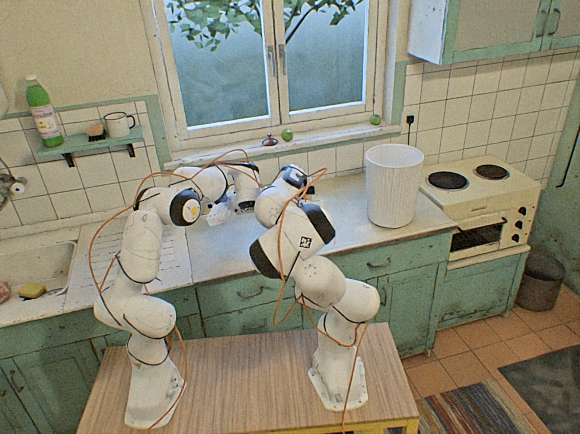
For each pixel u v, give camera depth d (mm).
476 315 2452
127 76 1810
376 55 2158
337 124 2287
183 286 1655
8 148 1816
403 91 2183
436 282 2058
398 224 1857
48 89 1756
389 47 2117
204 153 2090
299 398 1400
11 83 1711
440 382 2234
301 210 1047
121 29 1721
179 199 1264
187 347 1605
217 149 2121
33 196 1941
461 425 2029
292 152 2185
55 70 1729
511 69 2276
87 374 1777
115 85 1815
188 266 1740
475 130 2407
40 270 1960
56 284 1952
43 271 1965
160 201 1286
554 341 2409
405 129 2284
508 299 2459
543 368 2266
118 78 1805
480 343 2427
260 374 1487
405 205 1810
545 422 2021
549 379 2209
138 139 1789
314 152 2208
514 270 2356
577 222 2594
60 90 1769
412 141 2332
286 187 1210
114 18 1696
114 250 1863
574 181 2560
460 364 2318
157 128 1948
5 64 1675
